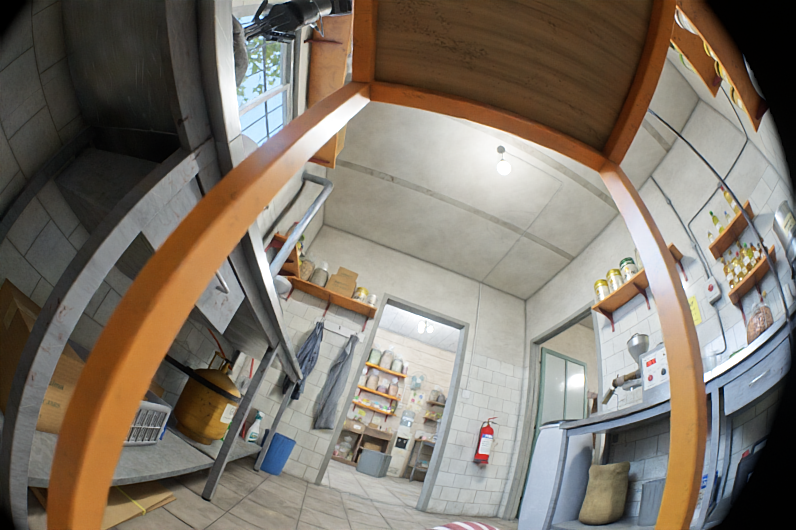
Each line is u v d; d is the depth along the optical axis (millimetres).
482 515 1752
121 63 235
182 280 102
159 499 469
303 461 1942
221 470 797
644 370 867
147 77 264
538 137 232
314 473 1895
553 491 937
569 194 1937
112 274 698
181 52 202
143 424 517
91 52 197
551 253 2533
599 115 189
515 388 2585
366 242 3396
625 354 1336
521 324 3075
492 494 1889
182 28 177
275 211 1981
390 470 4127
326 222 3411
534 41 165
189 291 108
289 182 2016
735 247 414
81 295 193
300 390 2173
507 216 2422
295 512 1022
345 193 2921
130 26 174
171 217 338
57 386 233
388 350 5673
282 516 902
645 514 329
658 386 719
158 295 90
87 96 298
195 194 375
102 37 175
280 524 799
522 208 2280
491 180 2192
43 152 271
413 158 2309
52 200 361
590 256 2153
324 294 2744
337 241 3334
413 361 5842
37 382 115
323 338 2630
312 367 2409
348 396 2346
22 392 87
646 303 1252
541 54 173
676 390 74
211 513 613
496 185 2211
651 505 333
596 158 213
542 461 1285
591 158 217
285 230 2322
